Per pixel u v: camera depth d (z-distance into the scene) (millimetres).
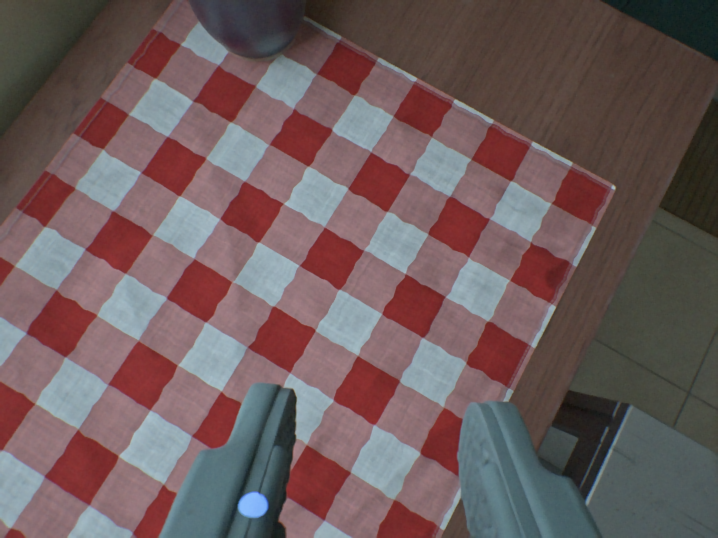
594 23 349
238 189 318
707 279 1228
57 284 303
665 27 1302
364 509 286
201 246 310
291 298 306
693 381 1184
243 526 70
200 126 325
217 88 329
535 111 335
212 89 329
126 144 321
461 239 316
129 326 300
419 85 335
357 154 325
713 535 343
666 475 349
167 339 299
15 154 318
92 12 358
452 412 297
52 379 293
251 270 308
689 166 1273
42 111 324
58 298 302
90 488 283
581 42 346
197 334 300
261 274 308
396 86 334
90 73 330
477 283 312
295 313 305
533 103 336
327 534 283
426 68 338
